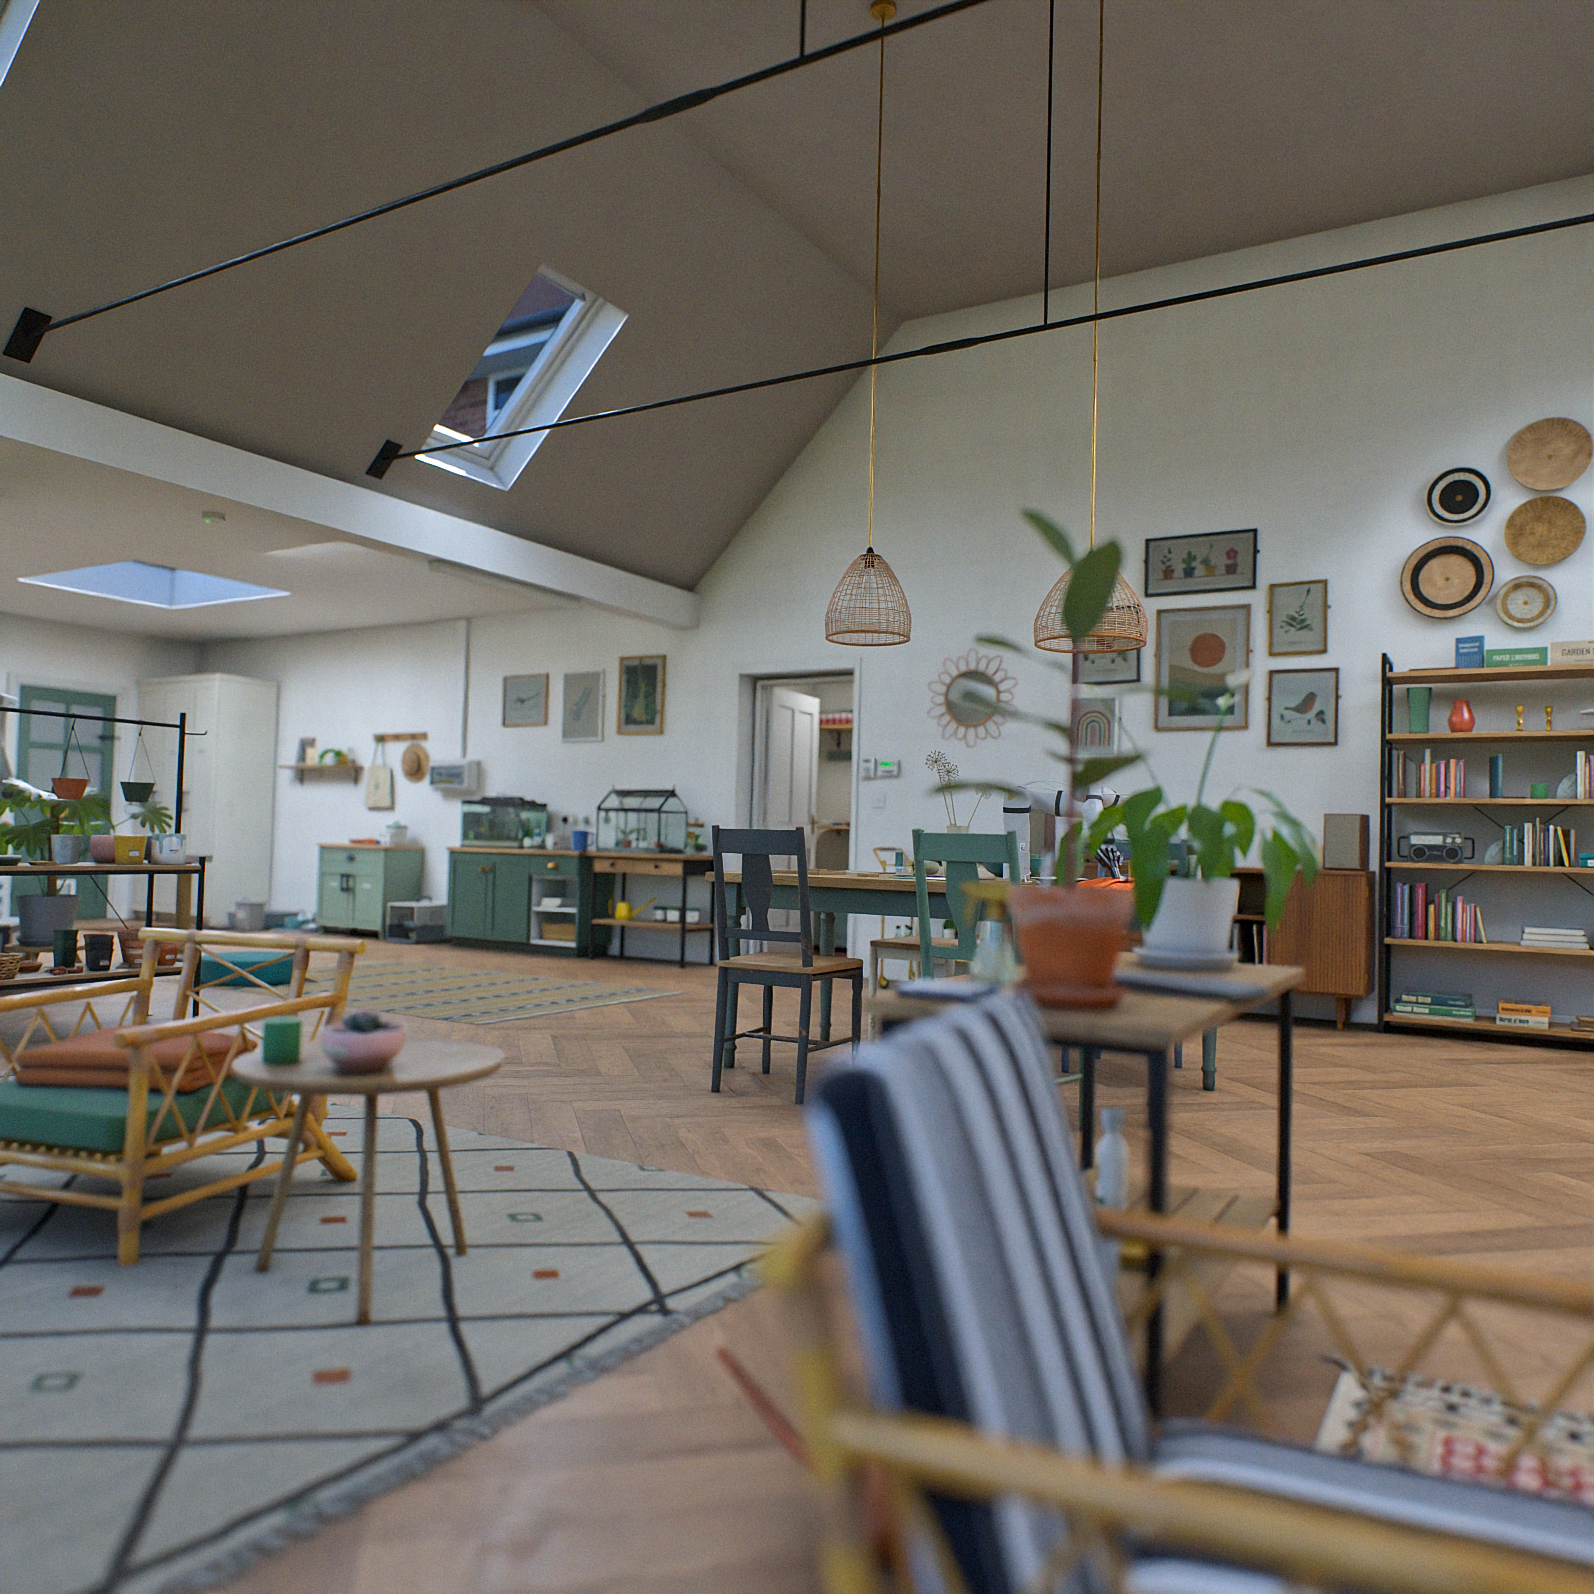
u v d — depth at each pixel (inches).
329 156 197.90
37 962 201.94
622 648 361.30
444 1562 58.33
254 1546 59.04
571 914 363.78
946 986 69.88
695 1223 109.89
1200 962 88.91
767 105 225.50
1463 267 251.58
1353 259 262.48
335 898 397.68
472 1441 69.81
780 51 209.95
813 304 292.24
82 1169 97.03
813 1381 34.56
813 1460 34.57
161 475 211.20
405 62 194.33
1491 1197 125.93
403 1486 64.98
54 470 240.56
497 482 275.72
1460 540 247.91
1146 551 281.83
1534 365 244.32
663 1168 128.57
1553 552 240.59
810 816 371.05
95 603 386.21
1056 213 261.21
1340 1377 81.63
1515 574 244.47
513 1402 74.49
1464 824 247.19
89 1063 104.27
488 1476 66.21
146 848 215.11
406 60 194.20
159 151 182.28
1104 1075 187.84
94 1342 81.42
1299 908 244.74
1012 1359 37.72
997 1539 34.27
